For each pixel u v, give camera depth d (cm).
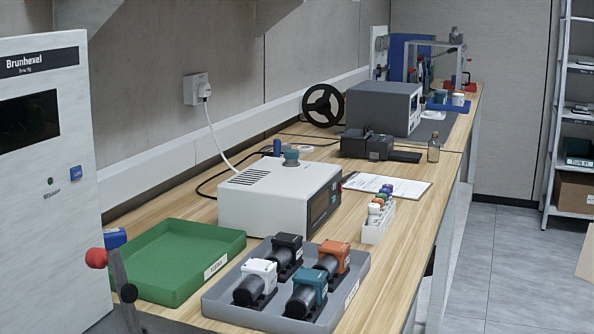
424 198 138.8
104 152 118.9
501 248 317.5
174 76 141.6
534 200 380.6
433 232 117.7
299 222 108.1
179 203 133.5
